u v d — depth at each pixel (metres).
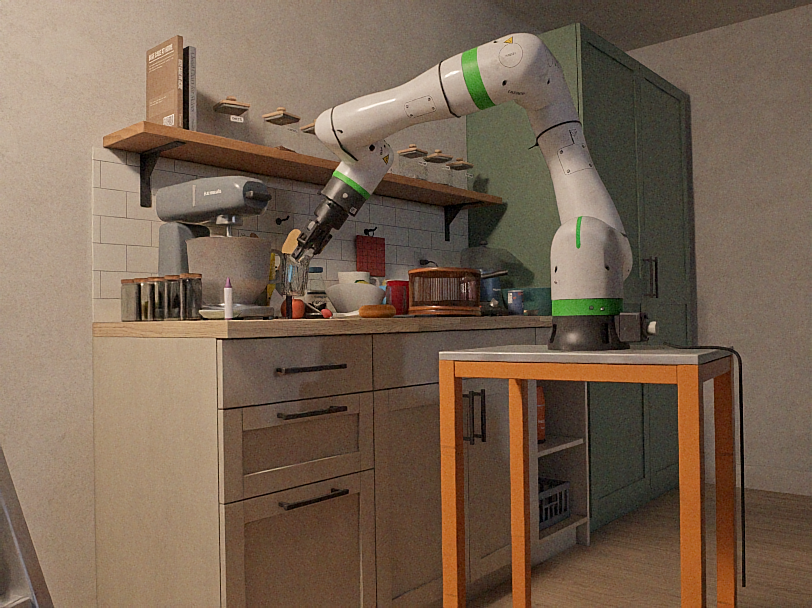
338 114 1.550
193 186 1.777
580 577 2.422
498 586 2.357
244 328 1.501
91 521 1.855
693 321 3.803
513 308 2.429
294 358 1.631
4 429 1.699
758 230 3.589
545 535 2.525
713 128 3.738
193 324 1.551
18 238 1.737
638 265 3.218
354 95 2.660
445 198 2.841
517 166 3.021
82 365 1.851
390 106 1.501
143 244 1.984
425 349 1.993
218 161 2.112
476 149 3.162
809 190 3.433
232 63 2.242
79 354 1.846
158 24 2.046
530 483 2.400
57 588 1.780
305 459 1.657
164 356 1.630
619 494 2.981
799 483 3.438
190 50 1.915
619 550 2.693
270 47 2.361
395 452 1.897
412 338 1.952
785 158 3.506
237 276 1.710
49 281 1.792
